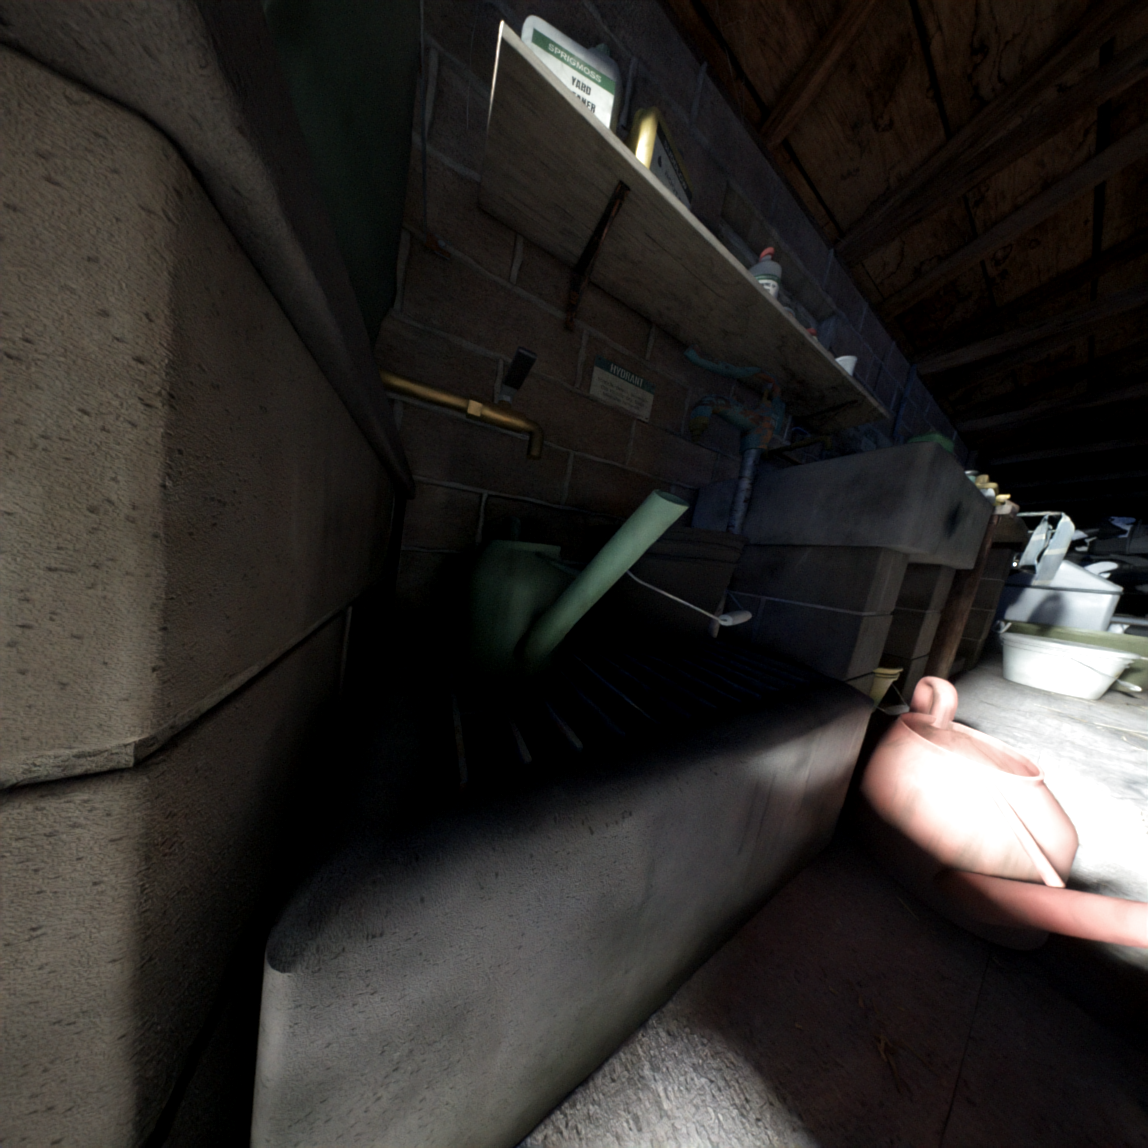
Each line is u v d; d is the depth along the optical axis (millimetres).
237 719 107
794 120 877
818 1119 184
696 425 522
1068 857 275
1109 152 995
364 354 151
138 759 73
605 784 170
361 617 296
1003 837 283
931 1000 242
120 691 66
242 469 90
